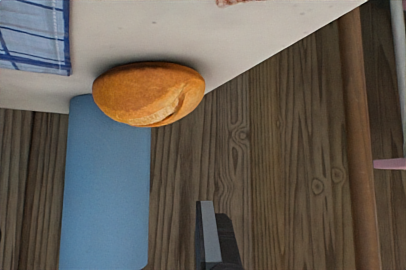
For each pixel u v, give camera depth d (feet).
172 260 2.146
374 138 3.446
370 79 3.560
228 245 0.342
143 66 0.875
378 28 3.799
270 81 2.810
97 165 1.198
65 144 1.938
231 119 2.566
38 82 1.113
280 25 0.714
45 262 1.804
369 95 3.516
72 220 1.184
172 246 2.160
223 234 0.359
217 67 0.974
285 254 2.606
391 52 3.822
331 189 2.987
